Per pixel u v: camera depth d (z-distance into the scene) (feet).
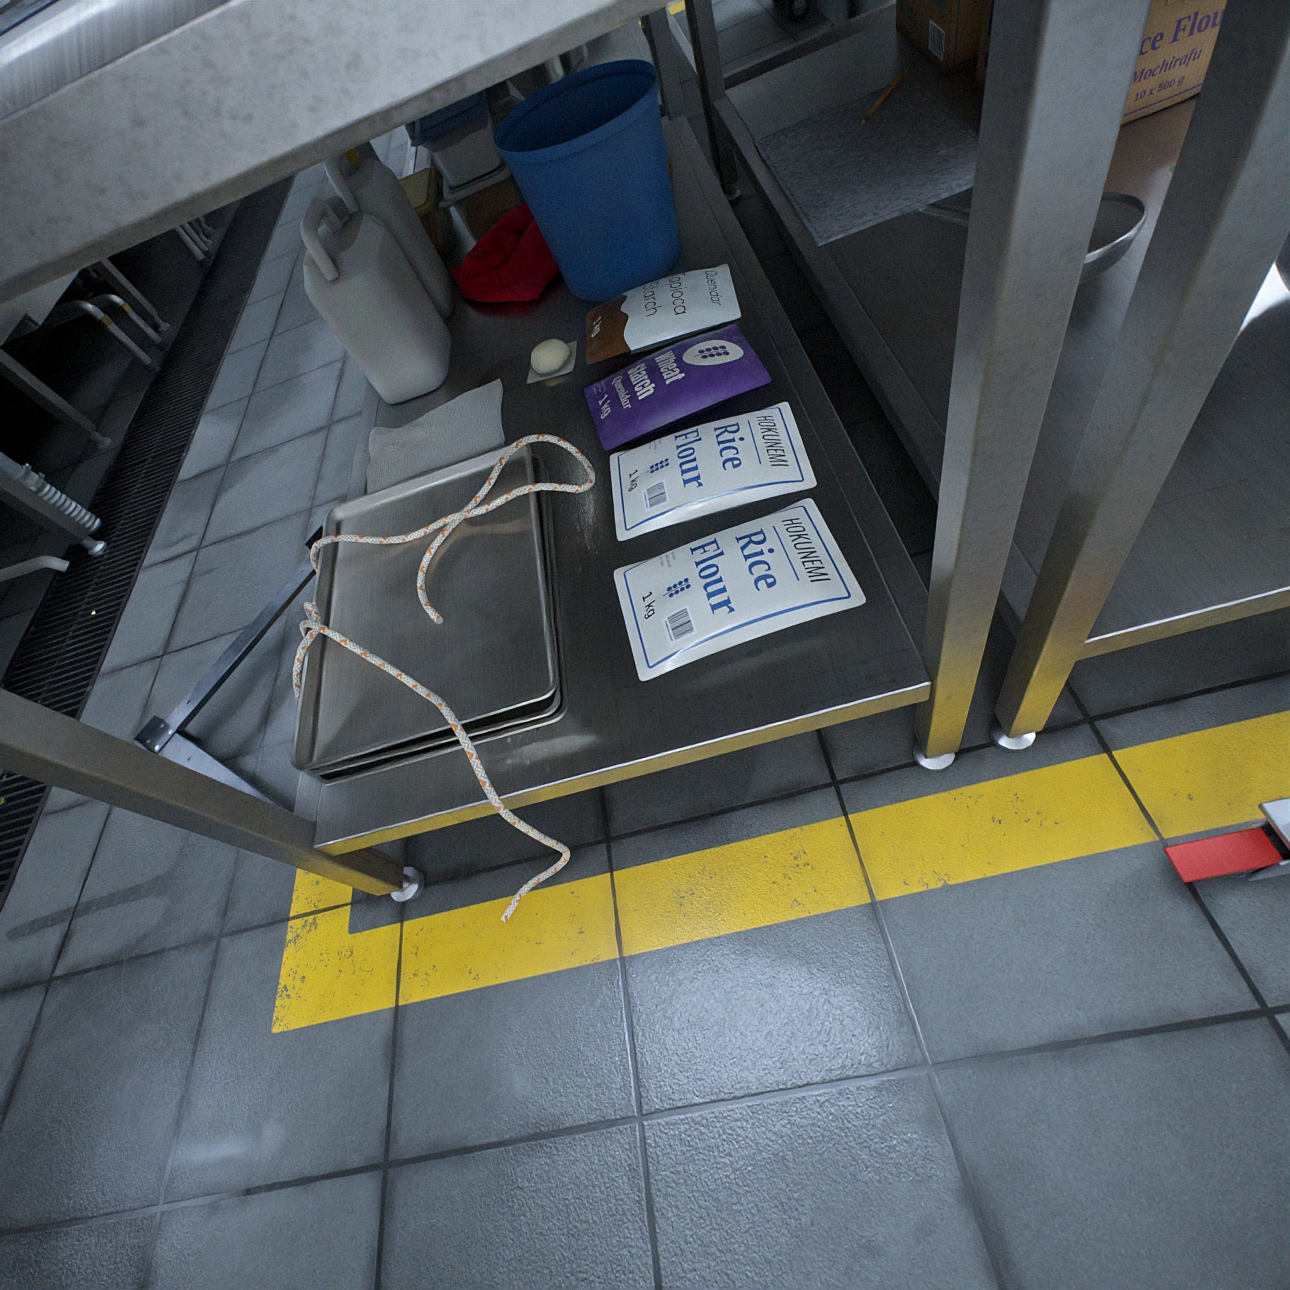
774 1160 2.099
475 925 2.788
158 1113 2.762
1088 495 1.444
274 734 3.711
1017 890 2.290
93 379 7.414
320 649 2.625
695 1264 2.026
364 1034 2.683
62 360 8.040
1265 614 2.531
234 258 8.231
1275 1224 1.737
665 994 2.439
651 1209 2.125
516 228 4.372
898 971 2.267
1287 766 2.256
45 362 8.179
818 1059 2.203
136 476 5.895
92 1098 2.883
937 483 2.417
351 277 3.210
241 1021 2.867
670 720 2.206
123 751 1.789
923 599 2.172
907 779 2.592
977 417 1.169
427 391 3.747
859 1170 2.029
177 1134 2.694
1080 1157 1.908
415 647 2.519
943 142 3.558
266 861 3.271
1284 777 2.243
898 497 3.320
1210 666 2.490
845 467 2.567
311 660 2.561
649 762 2.178
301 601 4.264
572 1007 2.508
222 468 5.494
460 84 0.710
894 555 2.293
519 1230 2.197
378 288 3.280
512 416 3.396
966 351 1.133
